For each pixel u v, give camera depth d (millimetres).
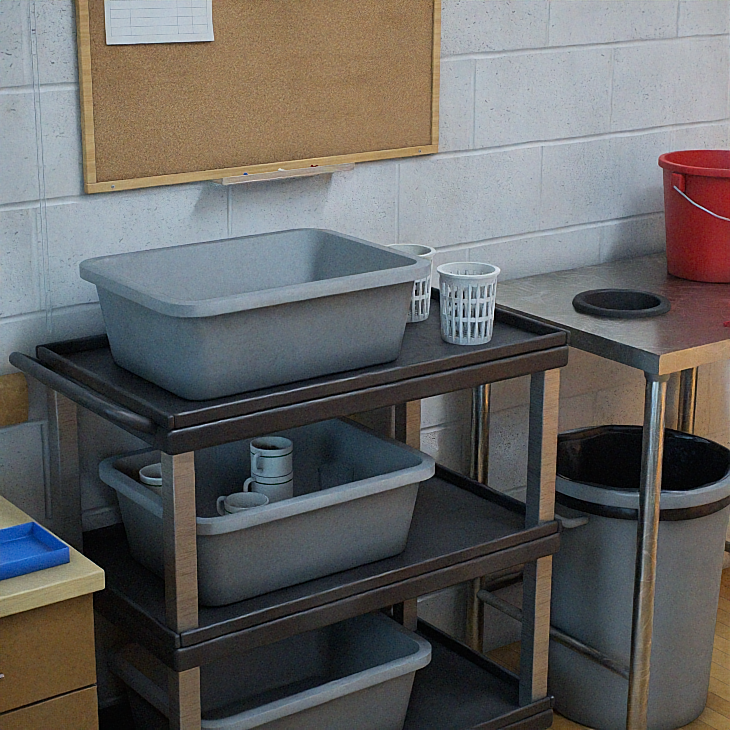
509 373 2886
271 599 2775
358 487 2797
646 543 3120
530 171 3490
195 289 2922
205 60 2935
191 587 2593
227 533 2683
